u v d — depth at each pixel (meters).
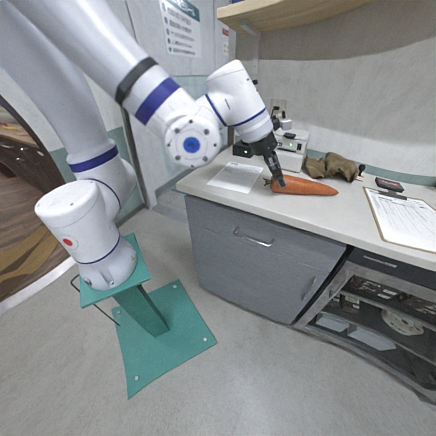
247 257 0.716
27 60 0.310
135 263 0.554
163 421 0.653
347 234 0.434
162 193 2.072
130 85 0.238
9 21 0.294
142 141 1.502
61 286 1.125
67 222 0.341
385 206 0.522
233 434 0.628
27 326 0.932
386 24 0.501
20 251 1.371
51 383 0.755
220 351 0.870
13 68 0.315
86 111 0.387
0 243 1.455
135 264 0.553
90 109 0.396
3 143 1.499
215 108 0.399
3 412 0.728
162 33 1.326
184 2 1.421
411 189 0.622
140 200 1.808
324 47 0.568
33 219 1.733
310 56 0.599
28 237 1.507
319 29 0.552
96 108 0.417
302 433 0.635
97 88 1.061
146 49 1.257
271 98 0.770
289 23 0.545
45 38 0.315
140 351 0.839
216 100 0.392
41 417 0.699
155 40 1.294
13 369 0.809
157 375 0.756
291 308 0.785
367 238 0.419
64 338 0.877
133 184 0.616
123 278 0.501
